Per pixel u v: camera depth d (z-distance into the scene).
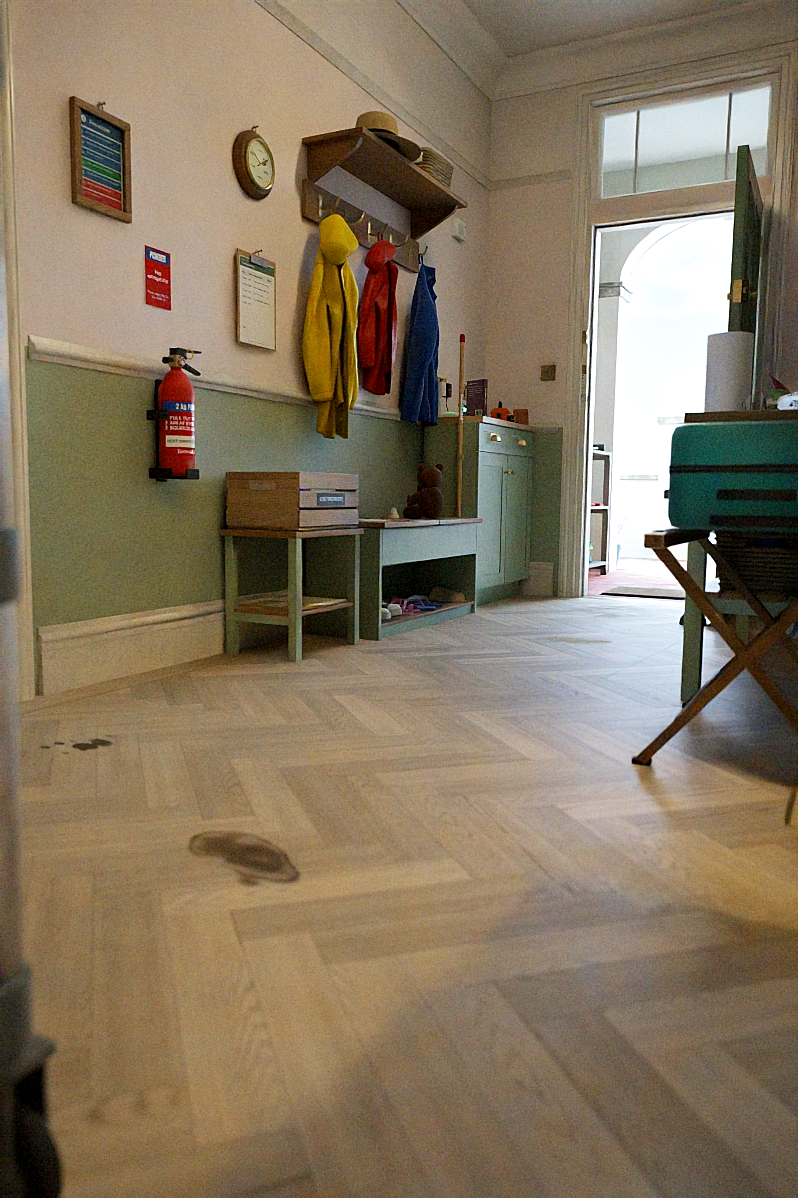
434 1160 0.795
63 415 2.576
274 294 3.393
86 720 2.285
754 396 4.646
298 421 3.621
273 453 3.484
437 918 1.244
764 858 1.467
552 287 5.074
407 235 4.111
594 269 5.006
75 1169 0.781
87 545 2.683
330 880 1.361
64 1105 0.861
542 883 1.360
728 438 1.855
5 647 0.668
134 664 2.860
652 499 8.495
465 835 1.546
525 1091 0.888
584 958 1.143
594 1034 0.983
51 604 2.578
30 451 2.484
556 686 2.759
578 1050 0.954
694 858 1.462
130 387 2.800
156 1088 0.886
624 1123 0.845
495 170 5.166
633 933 1.209
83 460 2.651
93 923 1.219
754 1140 0.827
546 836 1.547
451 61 4.658
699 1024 1.005
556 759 1.997
